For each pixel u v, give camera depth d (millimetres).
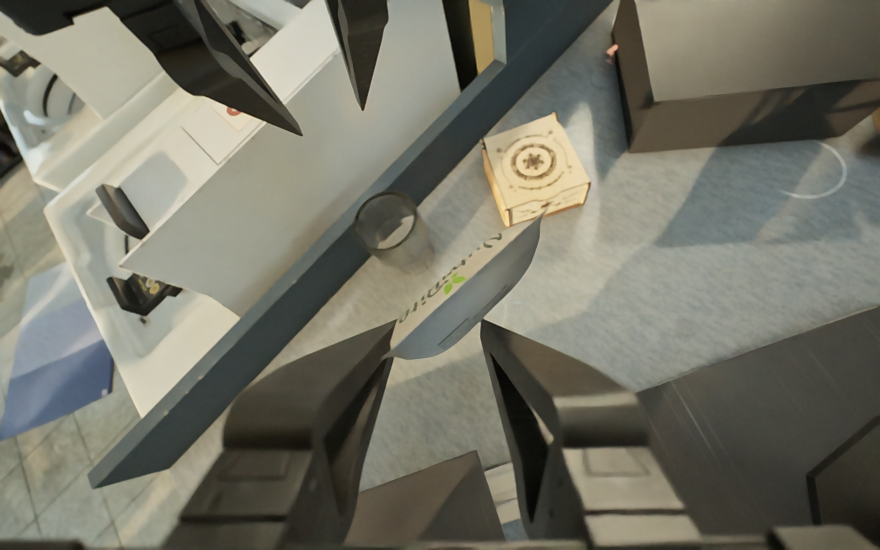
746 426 290
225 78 132
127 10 107
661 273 392
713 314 366
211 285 379
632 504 57
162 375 481
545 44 486
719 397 302
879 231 359
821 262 361
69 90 990
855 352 292
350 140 401
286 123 180
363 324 452
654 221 415
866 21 345
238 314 437
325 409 69
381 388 117
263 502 56
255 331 401
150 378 484
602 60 518
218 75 128
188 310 531
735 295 368
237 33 566
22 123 853
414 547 54
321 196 420
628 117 456
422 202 499
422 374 412
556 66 533
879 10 346
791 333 345
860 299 342
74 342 1745
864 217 367
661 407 308
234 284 402
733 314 362
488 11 399
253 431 64
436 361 413
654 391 314
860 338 294
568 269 417
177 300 541
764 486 275
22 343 1825
